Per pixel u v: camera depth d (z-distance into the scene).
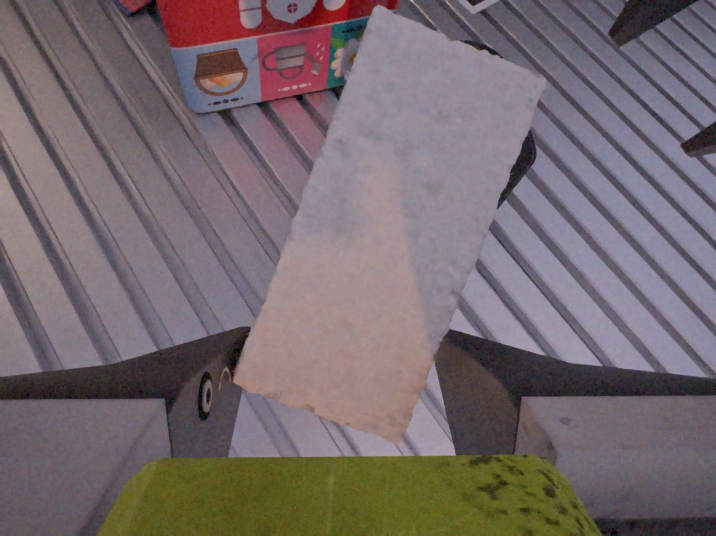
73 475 0.050
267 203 0.354
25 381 0.073
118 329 0.305
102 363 0.295
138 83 0.382
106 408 0.062
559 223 0.380
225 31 0.317
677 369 0.343
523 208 0.384
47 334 0.298
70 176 0.356
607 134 0.429
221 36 0.319
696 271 0.388
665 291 0.368
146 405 0.063
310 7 0.323
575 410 0.063
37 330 0.310
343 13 0.338
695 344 0.353
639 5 0.118
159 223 0.338
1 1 0.398
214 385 0.089
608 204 0.394
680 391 0.072
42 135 0.366
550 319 0.346
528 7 0.479
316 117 0.403
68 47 0.388
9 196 0.331
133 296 0.326
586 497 0.057
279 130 0.396
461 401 0.097
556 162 0.413
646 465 0.056
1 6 0.396
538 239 0.372
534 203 0.385
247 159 0.367
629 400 0.065
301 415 0.298
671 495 0.058
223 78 0.351
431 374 0.319
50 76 0.374
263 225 0.348
